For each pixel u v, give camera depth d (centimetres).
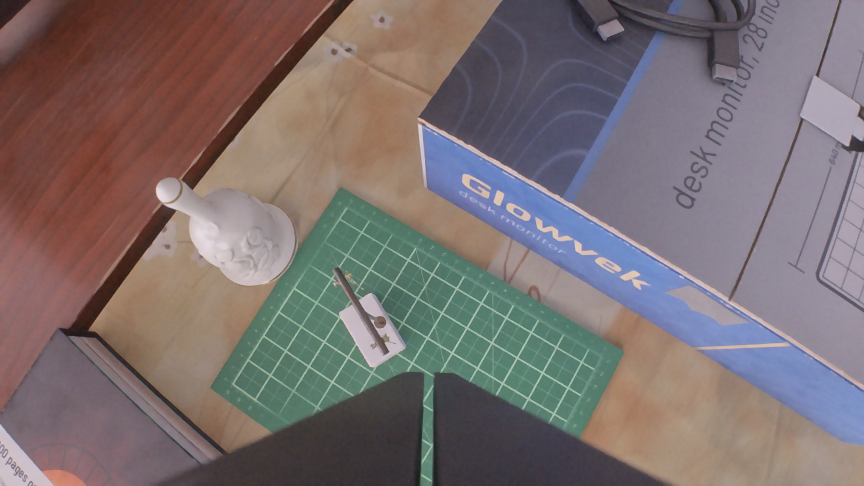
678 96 31.0
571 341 40.4
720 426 38.5
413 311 41.4
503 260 42.5
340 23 48.4
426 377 40.1
